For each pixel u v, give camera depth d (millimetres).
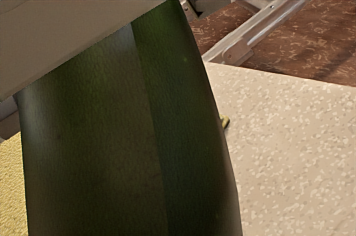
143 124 139
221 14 2189
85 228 131
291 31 1985
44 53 121
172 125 141
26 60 120
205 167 141
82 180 135
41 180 142
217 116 159
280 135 436
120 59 146
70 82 146
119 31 150
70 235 132
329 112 431
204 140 145
